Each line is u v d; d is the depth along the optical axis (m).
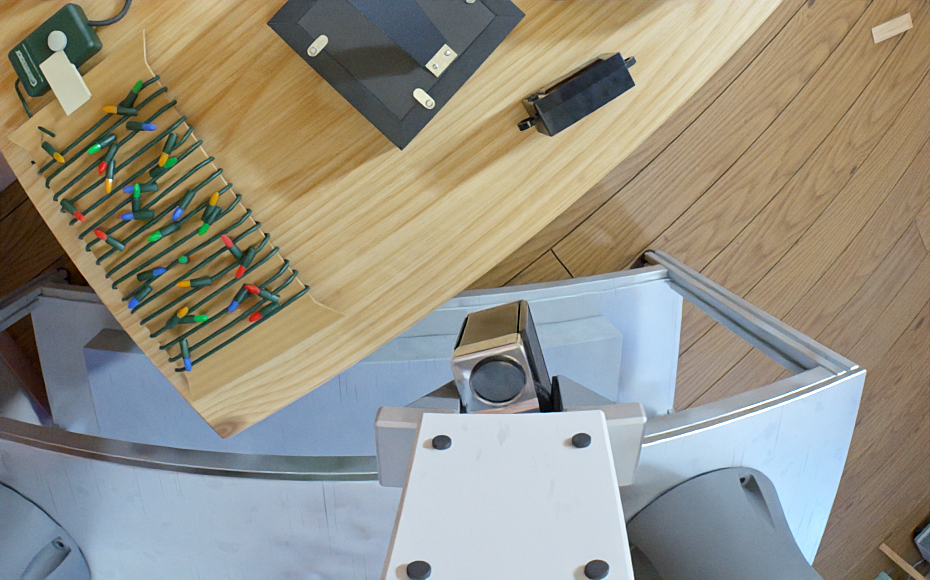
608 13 0.459
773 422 0.497
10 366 1.048
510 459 0.143
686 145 1.205
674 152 1.203
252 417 0.417
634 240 1.180
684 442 0.496
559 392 0.201
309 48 0.415
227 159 0.442
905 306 1.155
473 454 0.147
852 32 1.241
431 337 1.002
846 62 1.232
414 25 0.397
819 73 1.228
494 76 0.453
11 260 1.147
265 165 0.442
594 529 0.109
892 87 1.227
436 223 0.439
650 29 0.459
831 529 1.062
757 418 0.498
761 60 1.229
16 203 1.164
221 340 0.408
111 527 0.471
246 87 0.448
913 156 1.206
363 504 0.486
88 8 0.453
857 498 1.075
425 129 0.447
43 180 0.436
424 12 0.398
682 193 1.193
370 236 0.437
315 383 0.422
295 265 0.434
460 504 0.126
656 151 1.203
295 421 0.891
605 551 0.101
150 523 0.474
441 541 0.112
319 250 0.435
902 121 1.217
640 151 1.203
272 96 0.448
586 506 0.118
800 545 0.469
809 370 0.553
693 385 1.138
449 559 0.106
